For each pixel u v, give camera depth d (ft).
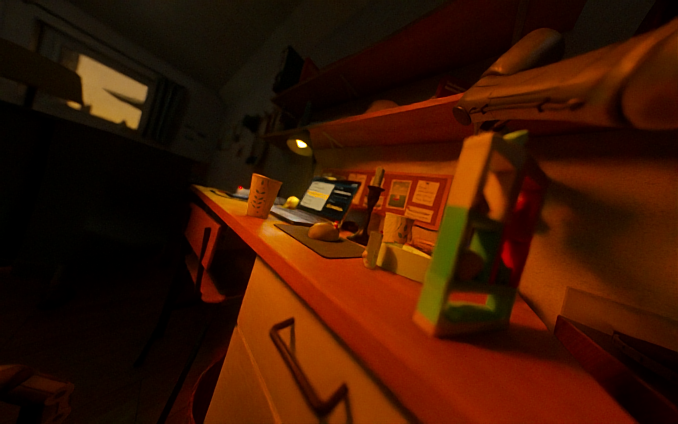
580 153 1.588
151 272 4.003
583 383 0.488
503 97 0.828
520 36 1.919
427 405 0.333
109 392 2.006
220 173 9.716
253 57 7.314
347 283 0.649
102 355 2.306
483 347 0.495
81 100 4.392
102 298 3.084
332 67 2.994
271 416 0.689
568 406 0.389
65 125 2.697
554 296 1.519
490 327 0.600
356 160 3.287
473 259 0.520
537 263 1.607
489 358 0.455
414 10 3.094
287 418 0.636
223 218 1.353
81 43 8.442
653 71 0.428
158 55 9.457
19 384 0.819
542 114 0.698
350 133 2.812
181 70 10.174
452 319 0.509
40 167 2.841
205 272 2.067
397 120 2.103
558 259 1.541
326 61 4.691
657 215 1.336
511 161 0.526
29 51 3.832
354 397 0.495
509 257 0.680
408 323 0.500
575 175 1.577
